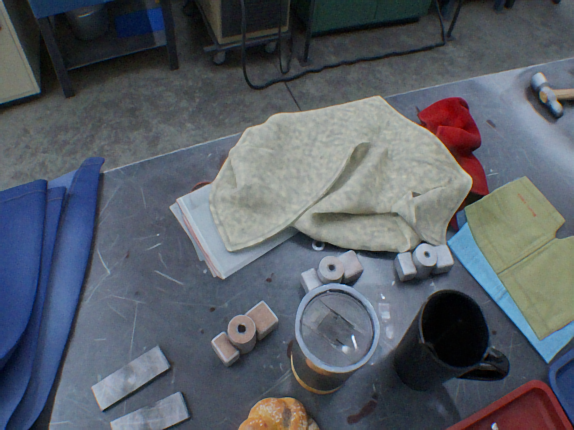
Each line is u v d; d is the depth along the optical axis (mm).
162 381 472
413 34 2428
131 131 1840
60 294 507
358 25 2369
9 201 568
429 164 613
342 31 2360
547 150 730
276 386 481
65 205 578
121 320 505
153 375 468
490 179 677
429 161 614
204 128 1880
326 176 617
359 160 652
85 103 1915
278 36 2025
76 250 540
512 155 712
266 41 2016
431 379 431
